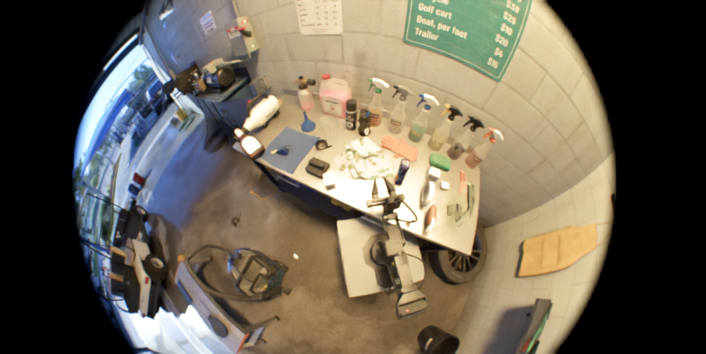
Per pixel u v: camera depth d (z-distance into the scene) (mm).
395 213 550
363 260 767
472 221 643
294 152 865
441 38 407
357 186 760
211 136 2313
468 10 226
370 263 751
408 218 678
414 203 708
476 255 1154
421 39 459
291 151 871
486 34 266
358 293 689
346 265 759
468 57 408
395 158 825
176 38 669
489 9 160
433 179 728
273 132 957
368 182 767
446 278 1107
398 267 462
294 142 901
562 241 295
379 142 877
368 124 807
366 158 827
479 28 265
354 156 788
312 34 631
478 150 770
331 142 889
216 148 2144
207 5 375
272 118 1027
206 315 696
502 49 268
